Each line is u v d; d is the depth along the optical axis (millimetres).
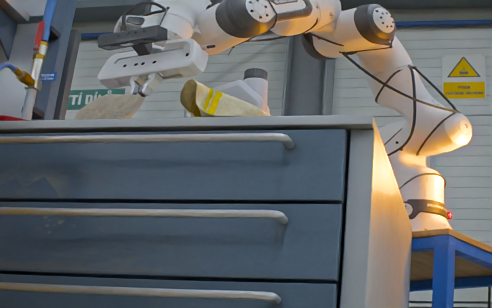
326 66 4625
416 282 2266
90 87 5123
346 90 4780
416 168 2098
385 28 2026
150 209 1201
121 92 5064
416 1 4762
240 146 1252
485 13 4788
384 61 2118
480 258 1874
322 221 1184
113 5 5048
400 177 2104
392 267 1453
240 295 1126
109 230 1243
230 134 1219
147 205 1246
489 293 2198
